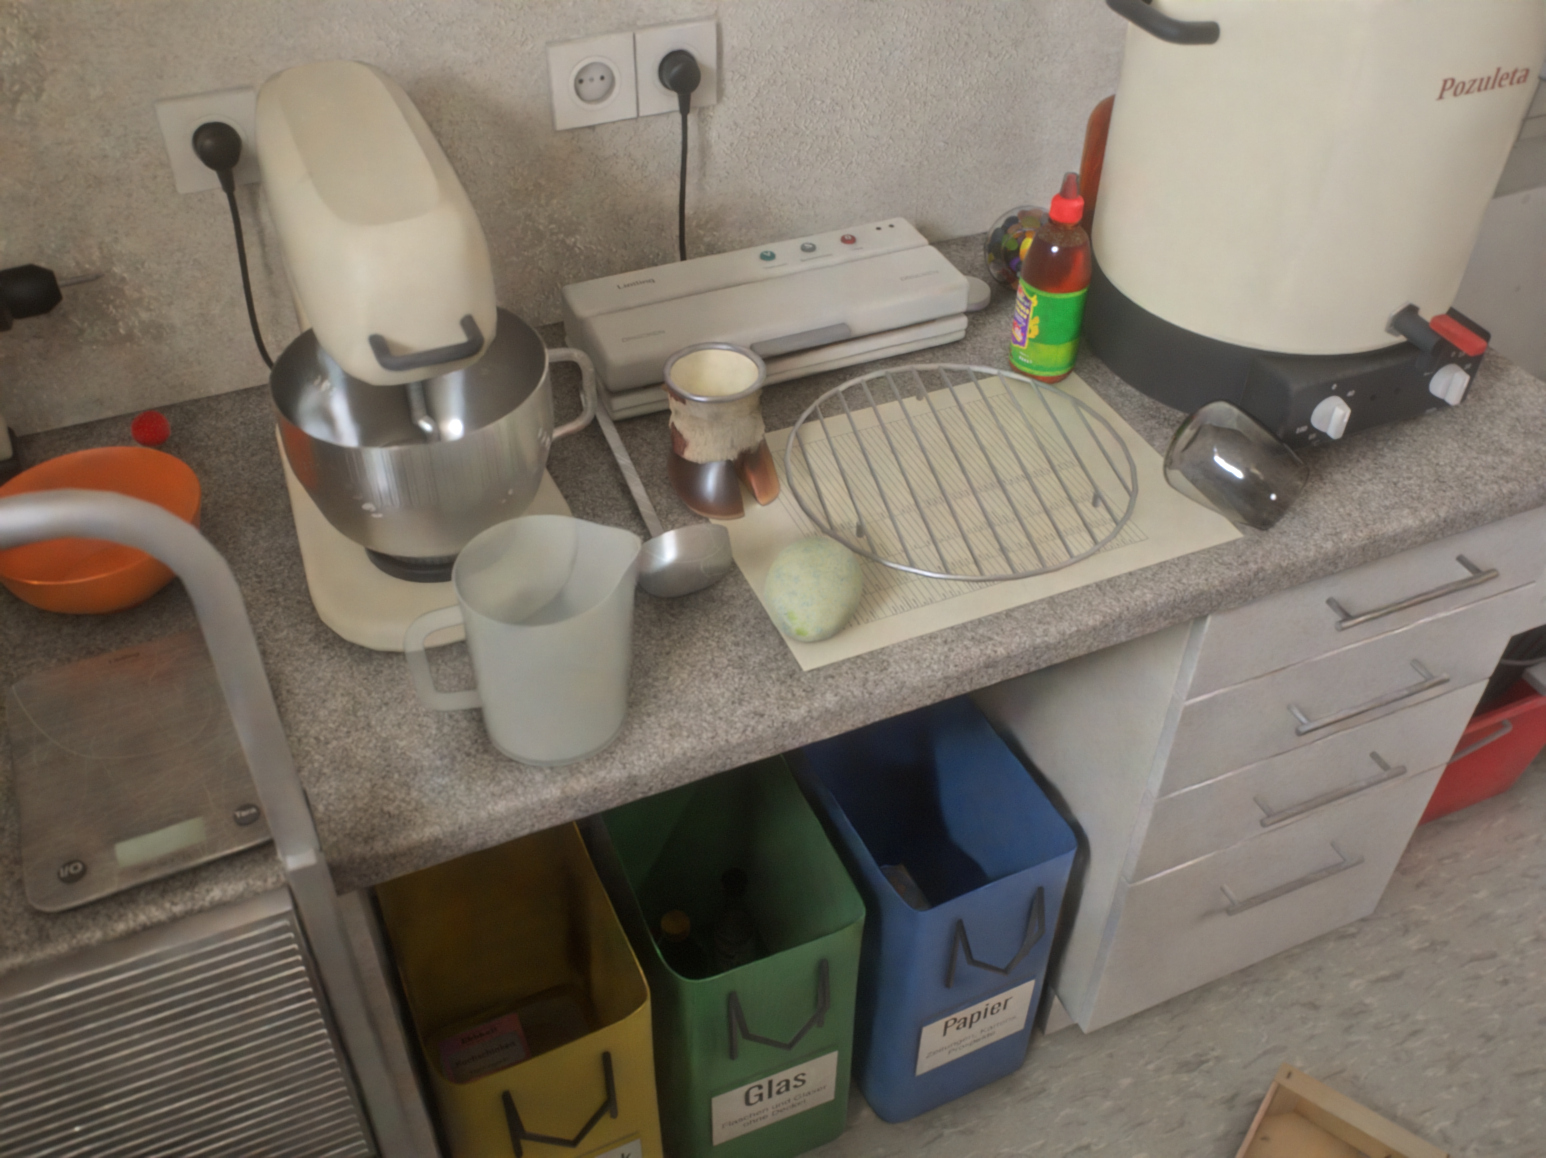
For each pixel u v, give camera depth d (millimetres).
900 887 1920
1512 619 1520
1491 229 1798
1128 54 1266
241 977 901
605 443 1332
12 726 1037
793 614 1099
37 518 693
